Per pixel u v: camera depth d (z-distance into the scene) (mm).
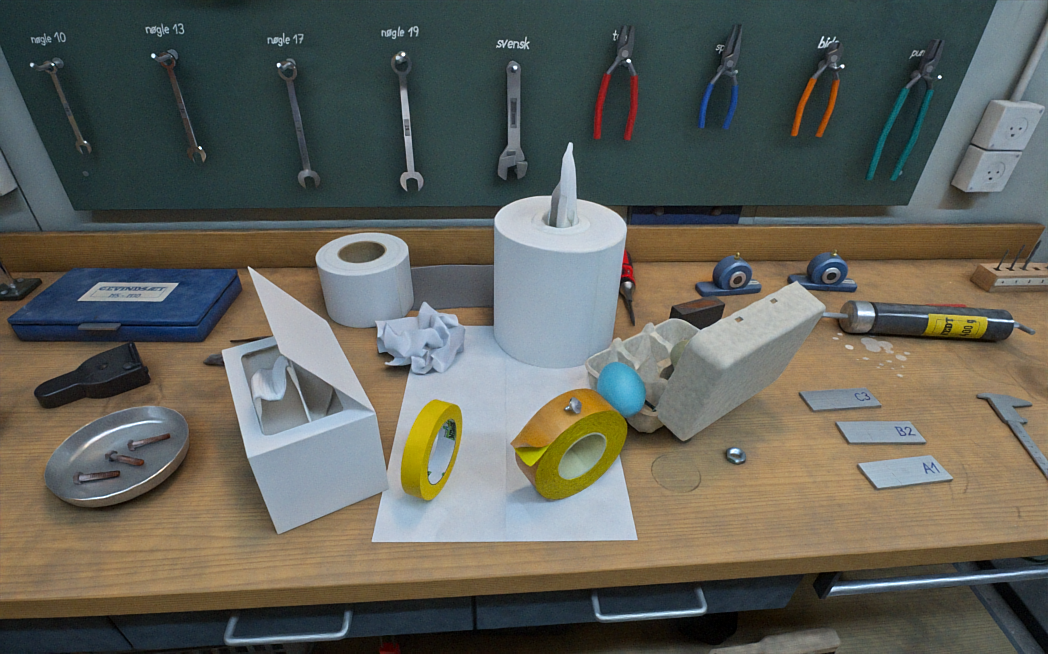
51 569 569
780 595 714
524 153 1000
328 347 643
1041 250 1252
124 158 948
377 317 934
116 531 609
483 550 604
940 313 932
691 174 1048
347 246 958
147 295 923
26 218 1025
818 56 941
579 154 1009
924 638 1219
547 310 804
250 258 1084
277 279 1065
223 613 635
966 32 936
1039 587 1482
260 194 1005
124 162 952
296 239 1069
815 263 1070
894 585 697
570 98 951
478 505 652
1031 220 1203
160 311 886
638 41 906
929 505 668
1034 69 992
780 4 890
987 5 913
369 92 919
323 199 1020
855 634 1224
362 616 662
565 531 626
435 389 817
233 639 605
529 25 880
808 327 677
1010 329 927
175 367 842
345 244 959
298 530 618
